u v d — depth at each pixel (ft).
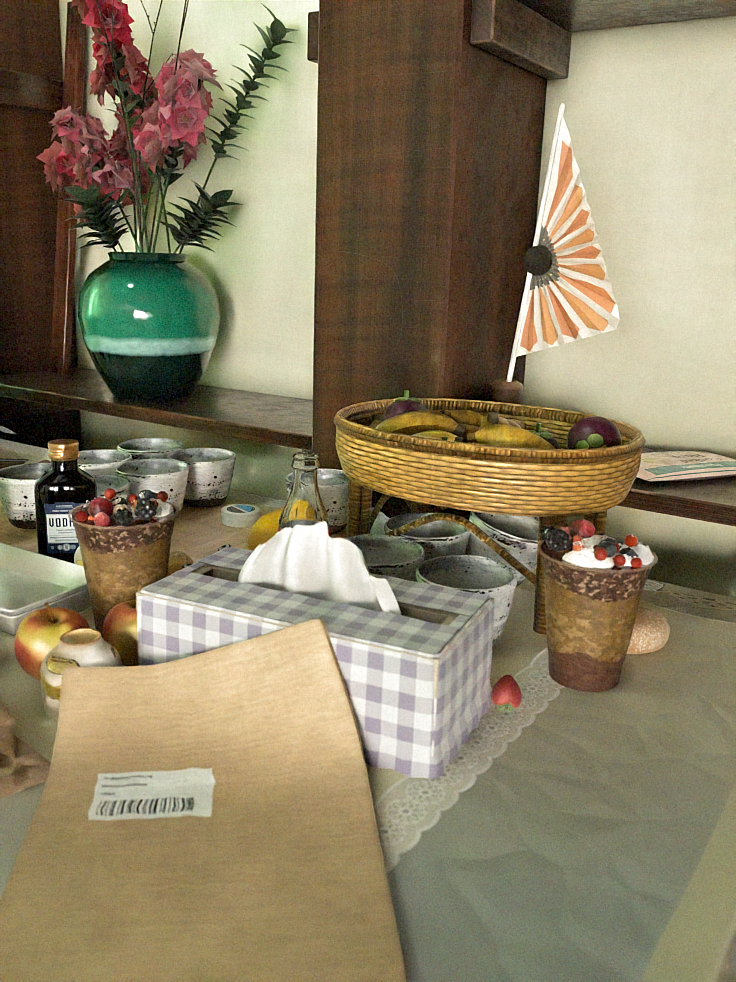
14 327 5.942
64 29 5.866
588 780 2.021
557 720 2.283
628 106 4.071
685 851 1.793
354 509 3.049
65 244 5.904
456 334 3.878
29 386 5.503
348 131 3.844
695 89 3.907
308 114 4.992
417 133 3.672
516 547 3.049
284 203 5.198
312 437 4.284
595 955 1.514
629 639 2.416
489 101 3.781
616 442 2.890
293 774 1.952
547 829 1.843
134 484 3.679
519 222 4.229
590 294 3.841
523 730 2.230
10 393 5.521
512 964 1.487
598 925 1.582
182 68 4.320
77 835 1.754
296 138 5.065
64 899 1.581
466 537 3.079
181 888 1.619
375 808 1.895
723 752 2.158
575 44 4.142
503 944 1.530
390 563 3.002
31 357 6.090
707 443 4.178
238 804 1.870
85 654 2.185
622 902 1.641
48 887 1.609
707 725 2.278
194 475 3.933
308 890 1.626
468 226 3.807
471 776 2.023
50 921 1.529
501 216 4.057
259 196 5.284
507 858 1.751
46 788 1.902
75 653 2.179
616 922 1.591
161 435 6.128
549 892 1.659
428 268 3.767
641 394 4.299
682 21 3.882
